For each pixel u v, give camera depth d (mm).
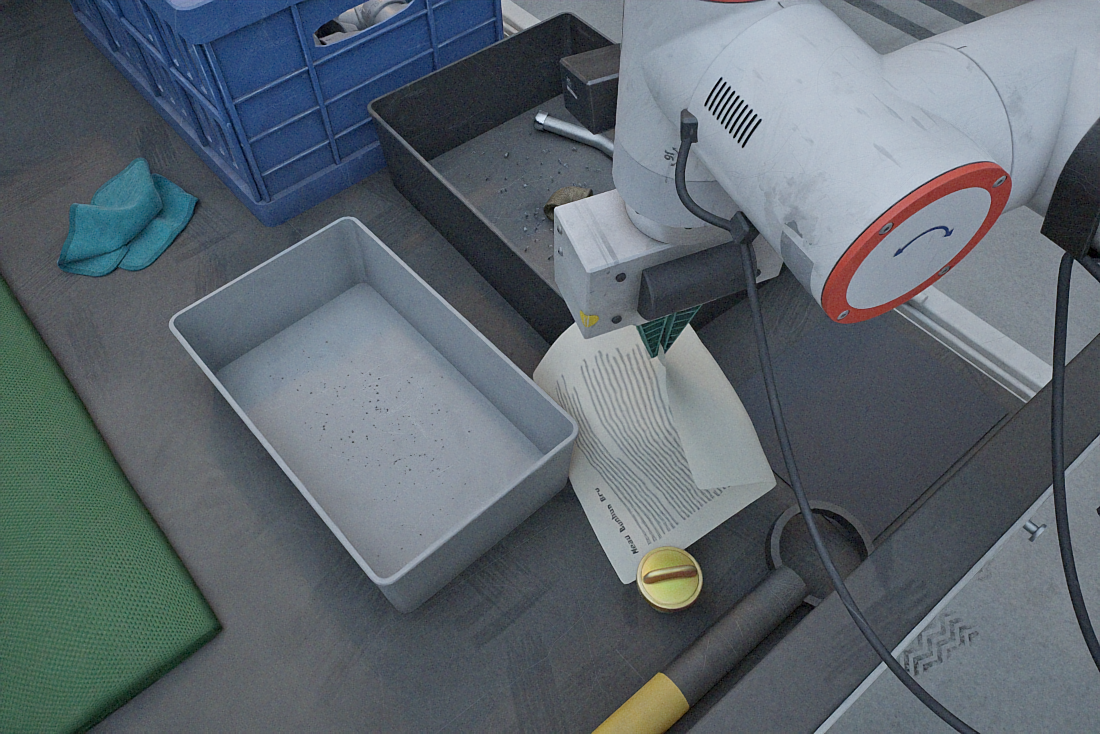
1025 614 1340
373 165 1010
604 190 985
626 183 446
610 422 709
